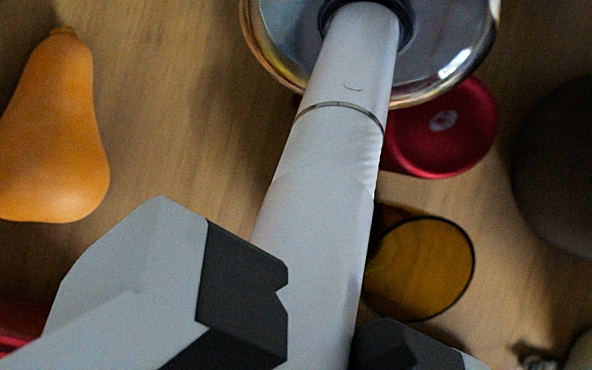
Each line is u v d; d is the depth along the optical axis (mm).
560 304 620
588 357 613
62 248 445
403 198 534
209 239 71
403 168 436
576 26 565
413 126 432
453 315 575
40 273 443
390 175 526
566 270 614
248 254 74
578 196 491
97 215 450
